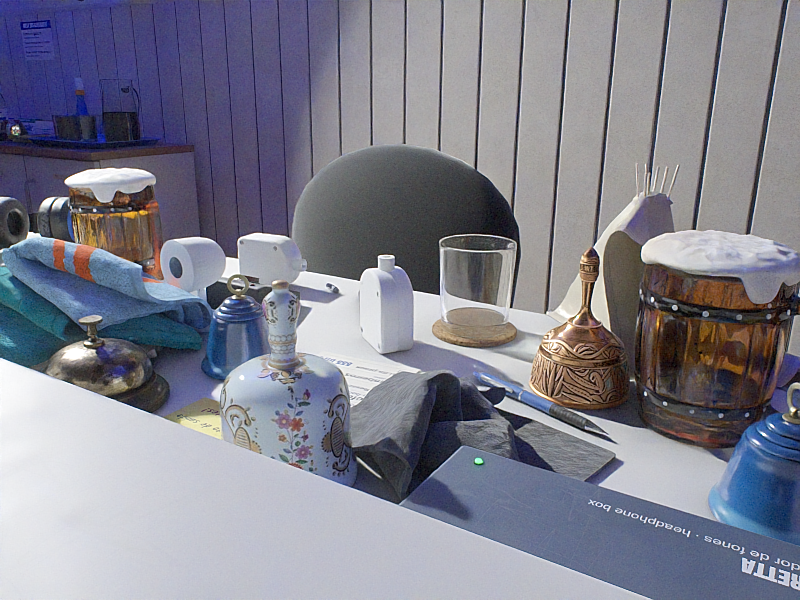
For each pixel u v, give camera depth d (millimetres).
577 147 1711
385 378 603
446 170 1152
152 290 646
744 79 1482
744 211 1546
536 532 315
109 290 616
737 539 311
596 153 1690
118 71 2547
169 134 2485
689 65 1532
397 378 547
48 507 137
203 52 2297
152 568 120
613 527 319
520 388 563
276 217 2309
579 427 516
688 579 285
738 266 441
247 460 155
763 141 1497
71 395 187
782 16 1422
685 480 449
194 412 537
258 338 600
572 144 1715
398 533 130
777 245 476
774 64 1450
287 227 2301
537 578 118
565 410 526
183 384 590
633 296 592
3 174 2364
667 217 615
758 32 1447
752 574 288
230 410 406
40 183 2258
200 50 2303
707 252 458
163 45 2388
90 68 2627
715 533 315
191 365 630
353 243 1248
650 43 1563
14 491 142
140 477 148
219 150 2372
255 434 399
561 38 1665
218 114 2332
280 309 406
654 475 455
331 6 1987
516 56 1735
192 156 2393
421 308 800
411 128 1948
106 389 511
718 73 1505
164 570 119
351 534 129
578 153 1713
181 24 2318
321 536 128
